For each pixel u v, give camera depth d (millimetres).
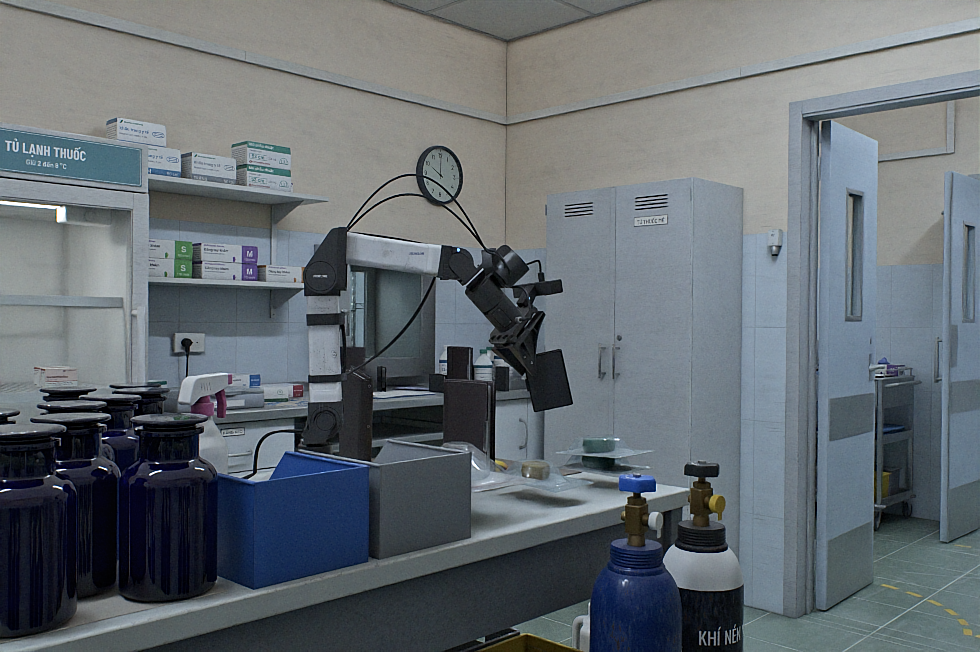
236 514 1055
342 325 1666
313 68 3892
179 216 3480
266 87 3752
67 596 899
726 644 1431
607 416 3816
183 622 953
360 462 1189
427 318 4218
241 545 1048
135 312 2674
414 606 1224
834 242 3772
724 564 1443
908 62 3360
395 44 4254
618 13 4298
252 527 1031
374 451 4187
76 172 2575
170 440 990
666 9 4108
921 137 5595
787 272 3682
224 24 3609
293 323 3859
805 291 3683
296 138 3861
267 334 3767
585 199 3902
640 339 3698
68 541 899
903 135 5671
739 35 3849
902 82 3375
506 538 1318
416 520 1210
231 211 3641
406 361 4128
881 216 5765
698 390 3584
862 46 3457
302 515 1077
